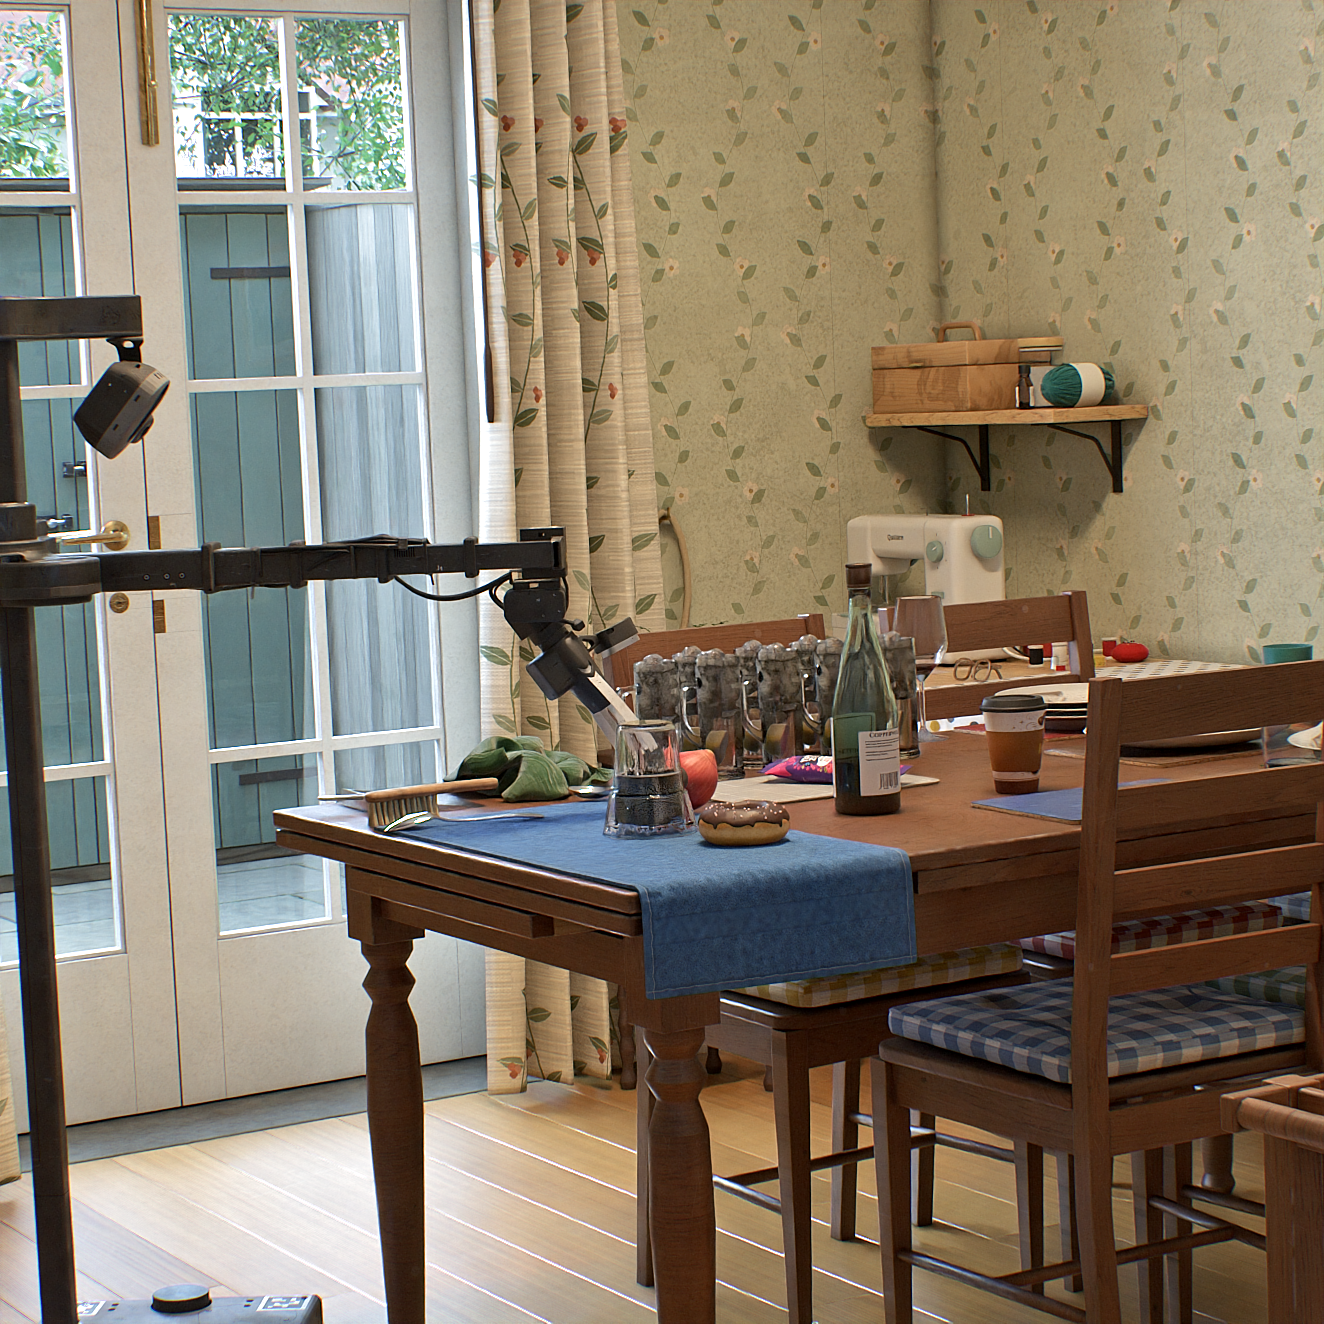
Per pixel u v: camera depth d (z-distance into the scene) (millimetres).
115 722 5398
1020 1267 4316
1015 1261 4346
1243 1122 2105
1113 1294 3424
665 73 5652
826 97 5842
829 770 3873
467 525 5744
